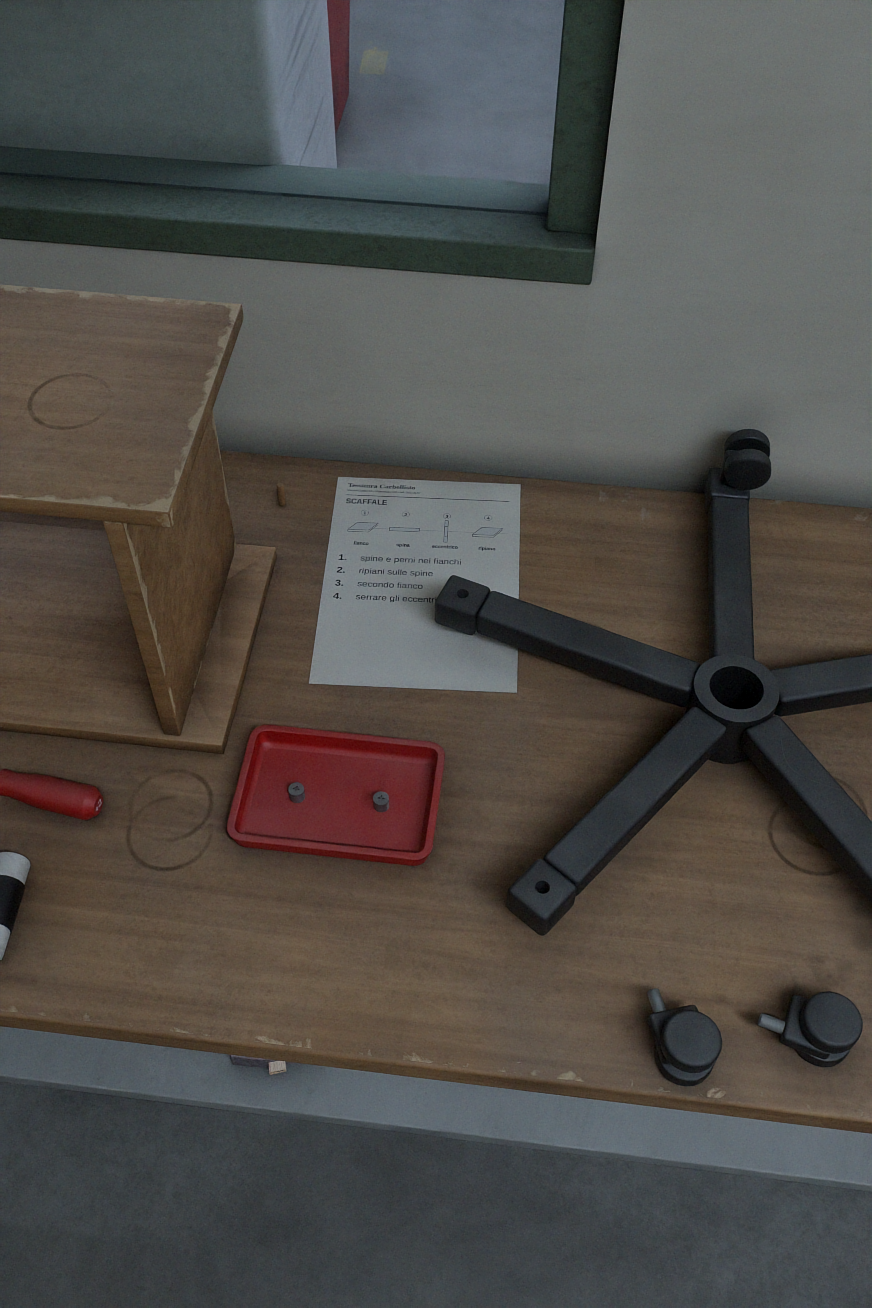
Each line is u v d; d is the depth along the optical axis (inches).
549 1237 65.46
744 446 53.07
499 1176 67.30
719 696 49.46
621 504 56.96
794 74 42.76
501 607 49.90
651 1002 41.62
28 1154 67.85
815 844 46.43
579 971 43.36
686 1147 60.57
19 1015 42.33
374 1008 42.52
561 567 54.63
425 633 52.34
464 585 50.59
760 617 52.99
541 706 50.14
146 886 45.24
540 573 54.42
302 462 58.50
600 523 56.24
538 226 49.70
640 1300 63.68
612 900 45.00
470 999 42.73
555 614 49.70
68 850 46.11
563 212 48.73
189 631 48.23
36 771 48.16
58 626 51.68
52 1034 63.78
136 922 44.38
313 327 53.49
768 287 49.31
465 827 46.78
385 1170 67.45
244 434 58.79
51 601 52.49
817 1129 61.12
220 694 49.63
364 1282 64.12
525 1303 63.57
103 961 43.49
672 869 45.77
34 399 41.46
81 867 45.69
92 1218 65.90
